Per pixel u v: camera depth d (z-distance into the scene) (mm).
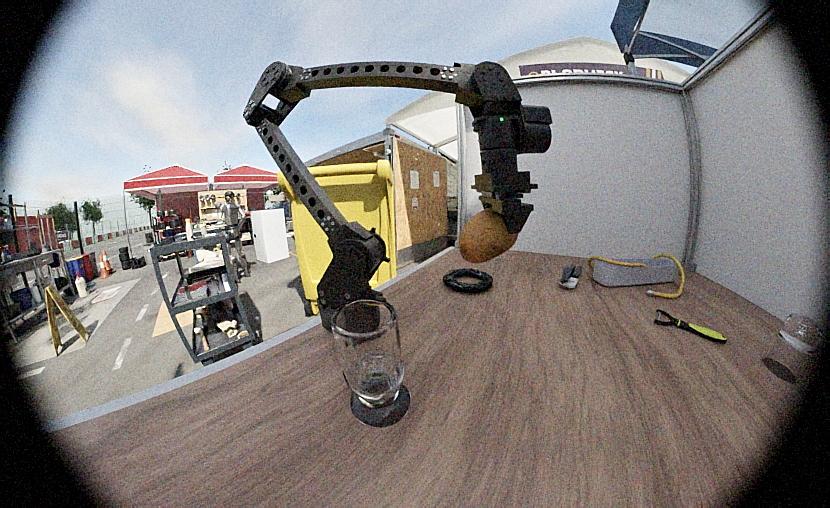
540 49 1175
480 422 136
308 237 1284
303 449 92
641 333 179
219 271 934
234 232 1848
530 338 262
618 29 360
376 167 1121
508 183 225
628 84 368
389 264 1452
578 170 623
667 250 403
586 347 205
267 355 209
